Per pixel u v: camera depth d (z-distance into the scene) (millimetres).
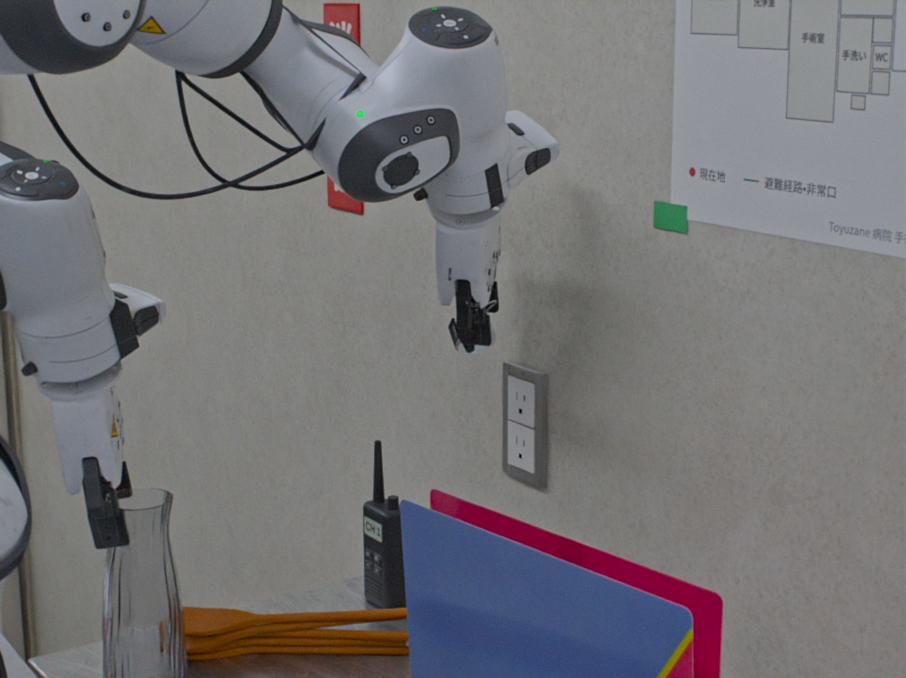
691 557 1414
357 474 1913
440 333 1714
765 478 1321
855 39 1177
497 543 1192
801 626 1309
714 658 1082
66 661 1584
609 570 1149
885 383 1199
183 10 1066
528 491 1614
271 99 1333
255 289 2078
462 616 1247
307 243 1941
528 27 1510
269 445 2105
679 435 1406
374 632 1585
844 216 1209
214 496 2280
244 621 1574
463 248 1408
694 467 1395
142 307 1364
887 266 1182
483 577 1215
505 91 1320
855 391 1225
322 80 1296
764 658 1352
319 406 1971
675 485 1420
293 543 2084
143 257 2382
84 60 941
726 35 1289
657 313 1409
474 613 1234
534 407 1574
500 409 1637
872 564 1234
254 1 1105
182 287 2275
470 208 1376
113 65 2380
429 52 1260
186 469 2352
